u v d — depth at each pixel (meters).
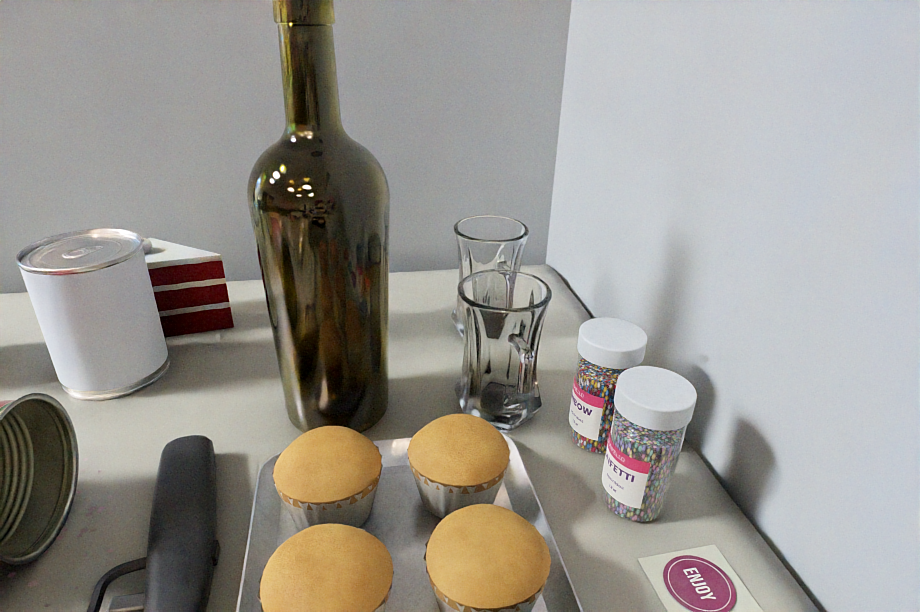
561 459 0.417
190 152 0.624
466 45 0.626
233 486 0.387
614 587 0.328
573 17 0.623
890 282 0.275
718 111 0.393
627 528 0.365
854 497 0.303
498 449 0.353
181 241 0.665
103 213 0.636
